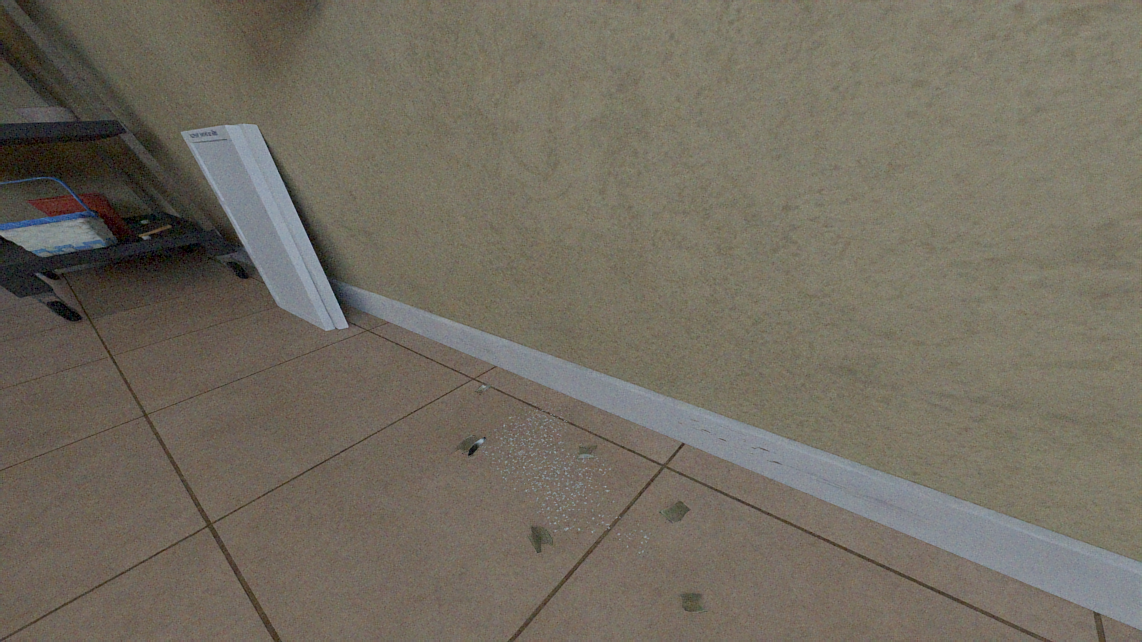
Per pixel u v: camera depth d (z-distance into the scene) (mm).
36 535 447
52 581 397
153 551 420
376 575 383
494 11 286
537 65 295
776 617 331
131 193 1495
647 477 467
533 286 492
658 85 256
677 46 236
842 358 312
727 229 295
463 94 353
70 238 1040
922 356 275
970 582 345
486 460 506
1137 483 251
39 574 405
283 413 619
